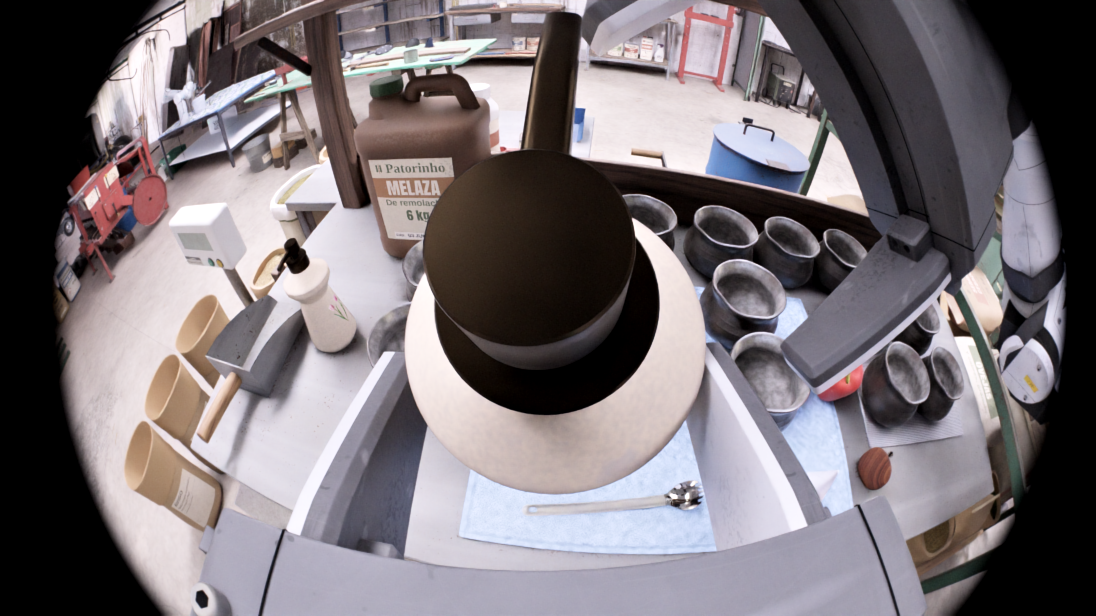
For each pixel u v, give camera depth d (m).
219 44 4.083
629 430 0.072
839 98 0.084
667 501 0.372
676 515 0.365
